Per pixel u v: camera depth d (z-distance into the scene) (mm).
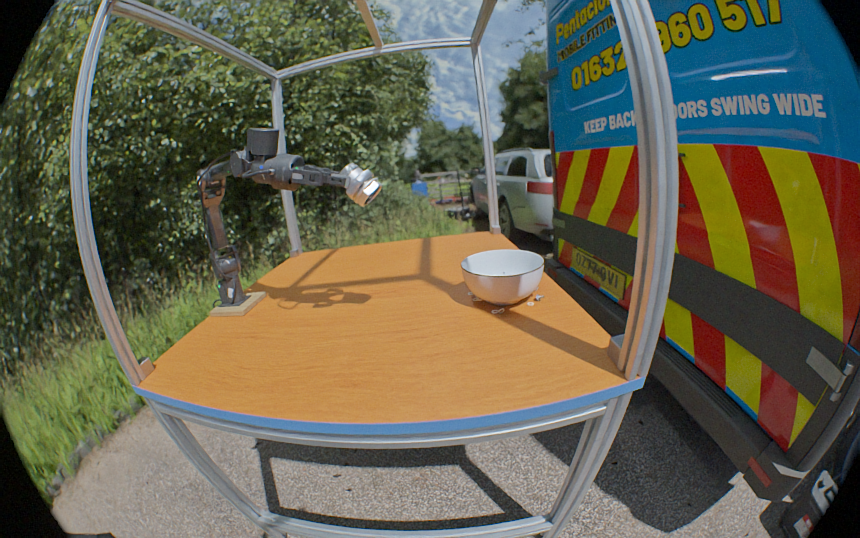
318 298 819
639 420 1039
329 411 379
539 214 3394
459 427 361
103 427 700
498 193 4503
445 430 363
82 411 661
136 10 209
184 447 430
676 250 781
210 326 665
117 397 978
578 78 1201
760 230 415
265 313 739
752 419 383
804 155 214
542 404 356
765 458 238
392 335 588
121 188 1884
